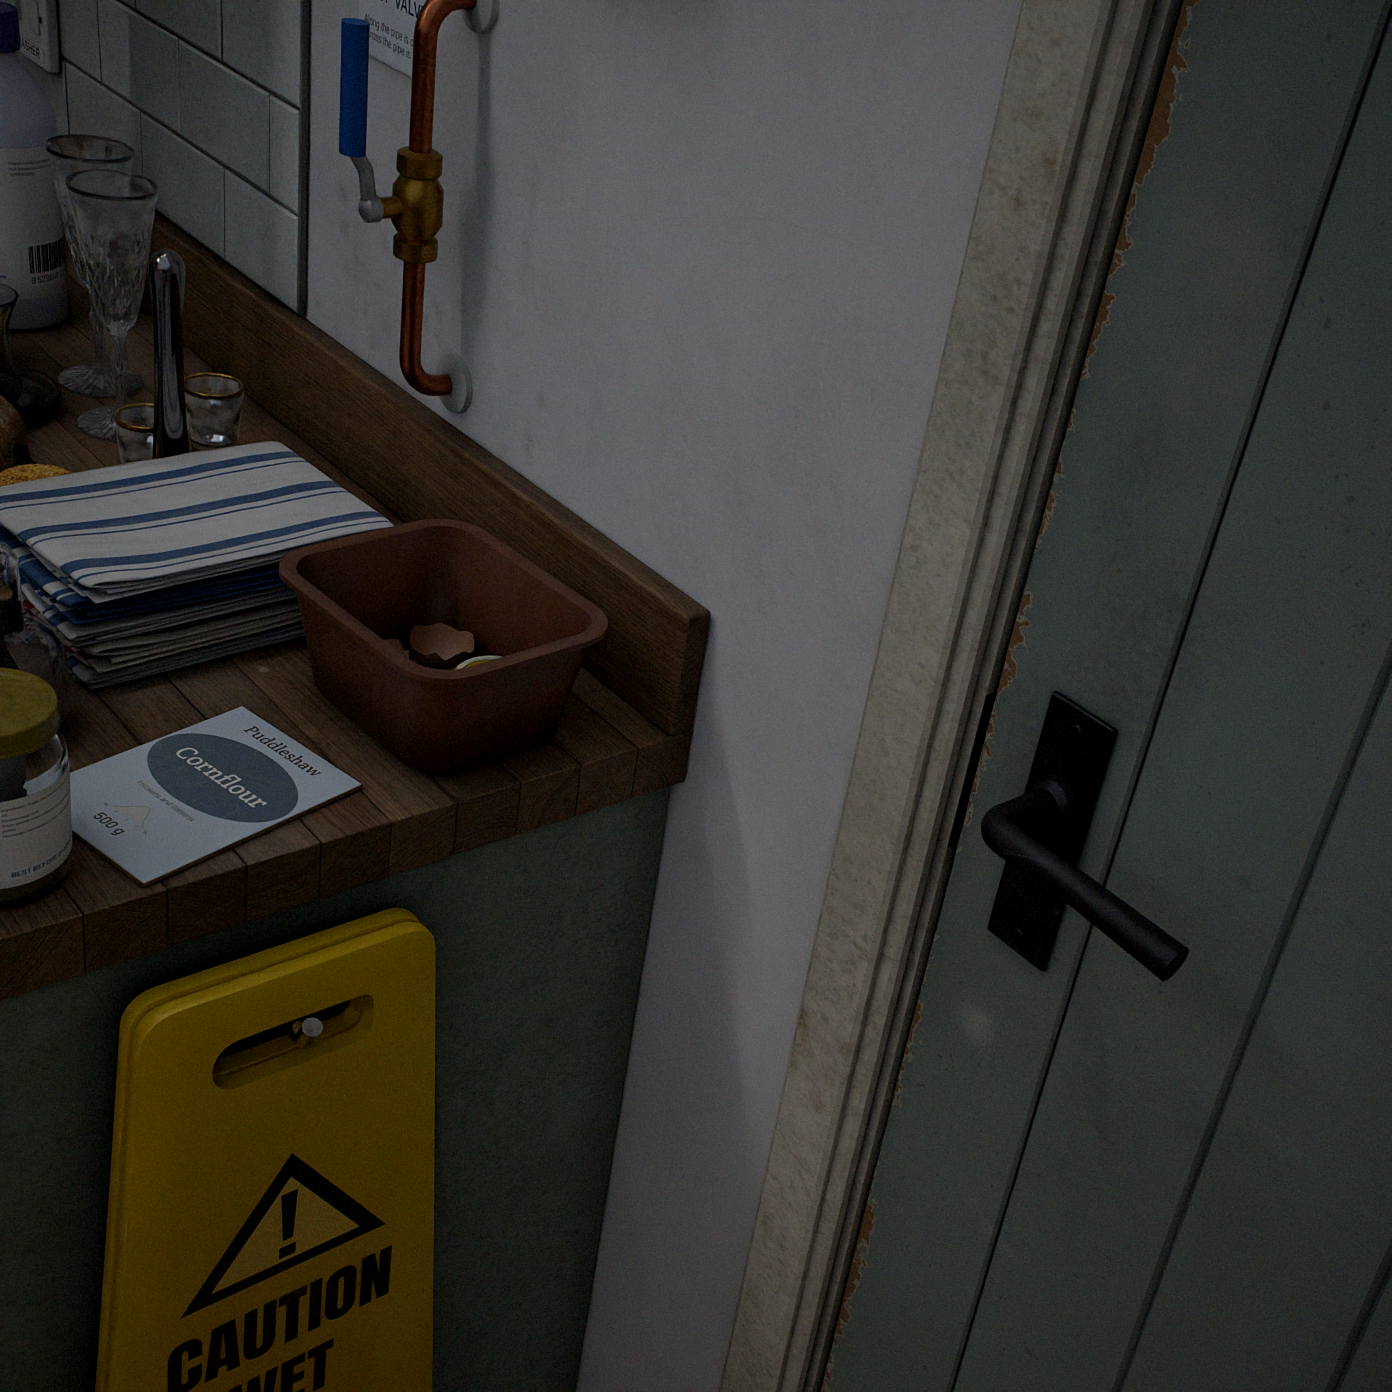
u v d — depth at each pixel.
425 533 1.206
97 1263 1.108
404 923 1.078
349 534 1.218
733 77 1.029
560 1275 1.433
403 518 1.393
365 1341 1.230
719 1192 1.297
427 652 1.212
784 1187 1.197
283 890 1.036
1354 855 0.827
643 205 1.116
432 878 1.125
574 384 1.215
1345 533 0.795
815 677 1.087
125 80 1.625
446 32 1.240
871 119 0.954
